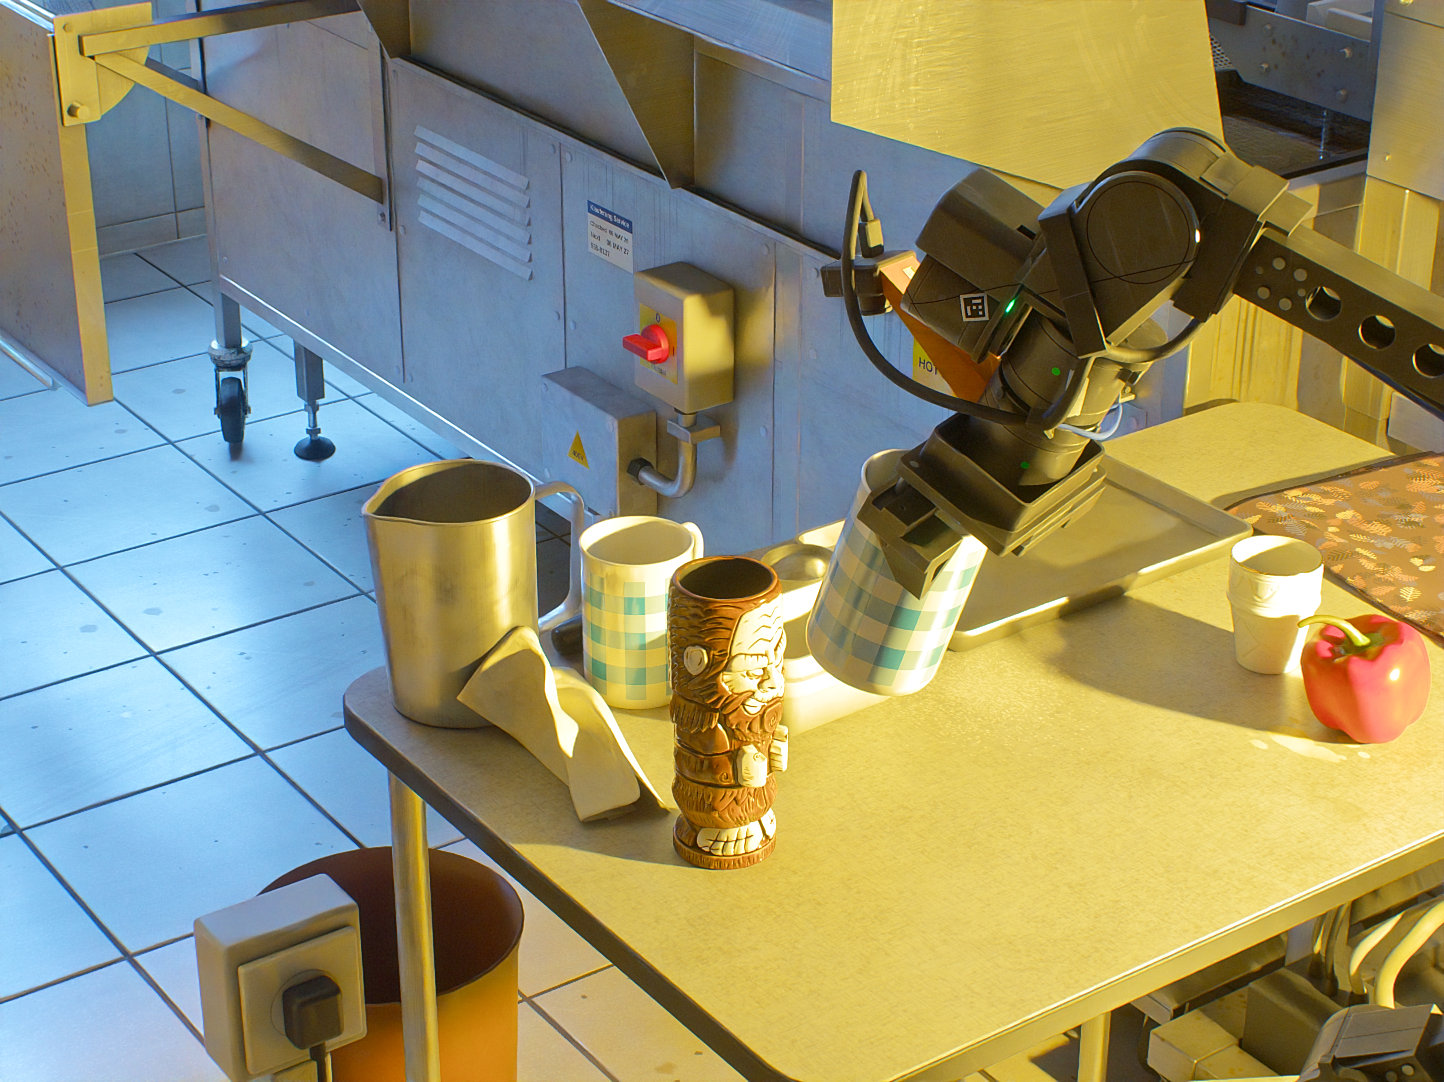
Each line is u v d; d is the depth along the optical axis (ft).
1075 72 6.754
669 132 9.054
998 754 5.706
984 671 6.037
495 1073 6.884
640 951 5.049
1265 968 9.144
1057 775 5.629
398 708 5.852
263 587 11.718
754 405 9.238
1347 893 5.309
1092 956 5.036
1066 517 4.484
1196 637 6.184
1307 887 5.247
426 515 5.907
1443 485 6.890
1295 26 7.915
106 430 13.260
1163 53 6.910
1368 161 7.234
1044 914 5.162
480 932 7.177
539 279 10.256
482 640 5.709
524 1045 8.751
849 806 5.517
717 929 5.115
